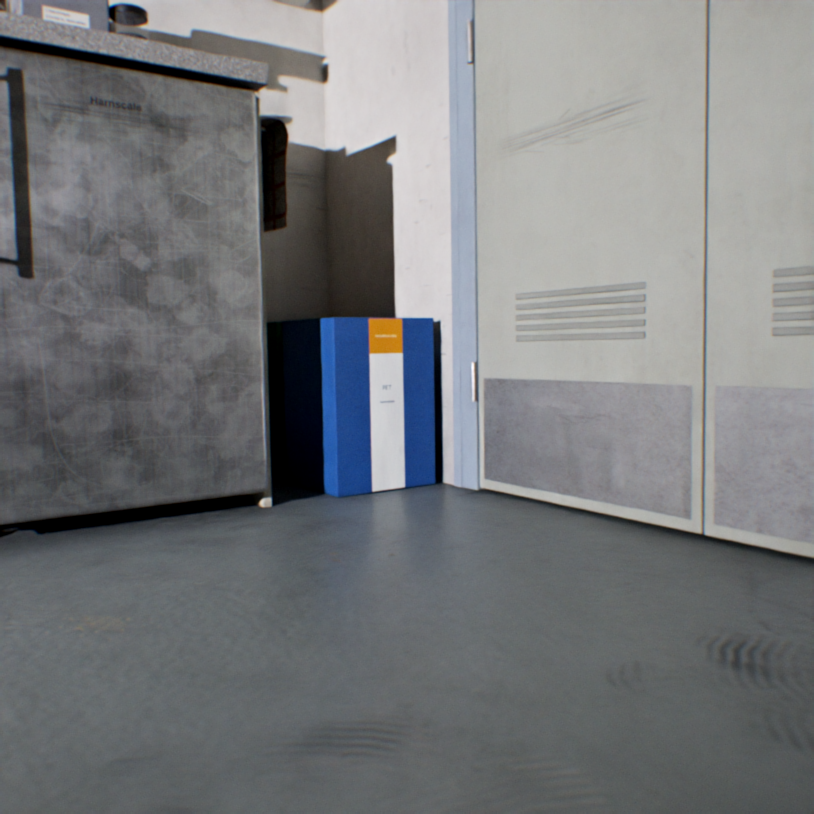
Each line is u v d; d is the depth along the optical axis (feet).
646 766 2.068
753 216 4.075
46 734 2.298
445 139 6.168
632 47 4.637
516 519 5.020
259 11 7.266
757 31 4.002
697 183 4.333
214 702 2.487
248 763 2.117
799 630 3.018
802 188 3.858
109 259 4.742
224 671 2.726
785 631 3.010
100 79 4.663
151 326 4.901
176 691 2.572
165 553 4.327
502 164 5.610
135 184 4.805
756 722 2.296
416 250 6.566
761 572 3.781
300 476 6.313
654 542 4.383
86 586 3.743
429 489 6.125
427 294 6.474
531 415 5.503
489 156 5.718
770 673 2.633
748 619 3.146
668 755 2.121
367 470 5.963
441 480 6.457
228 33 7.113
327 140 7.674
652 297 4.619
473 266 5.913
